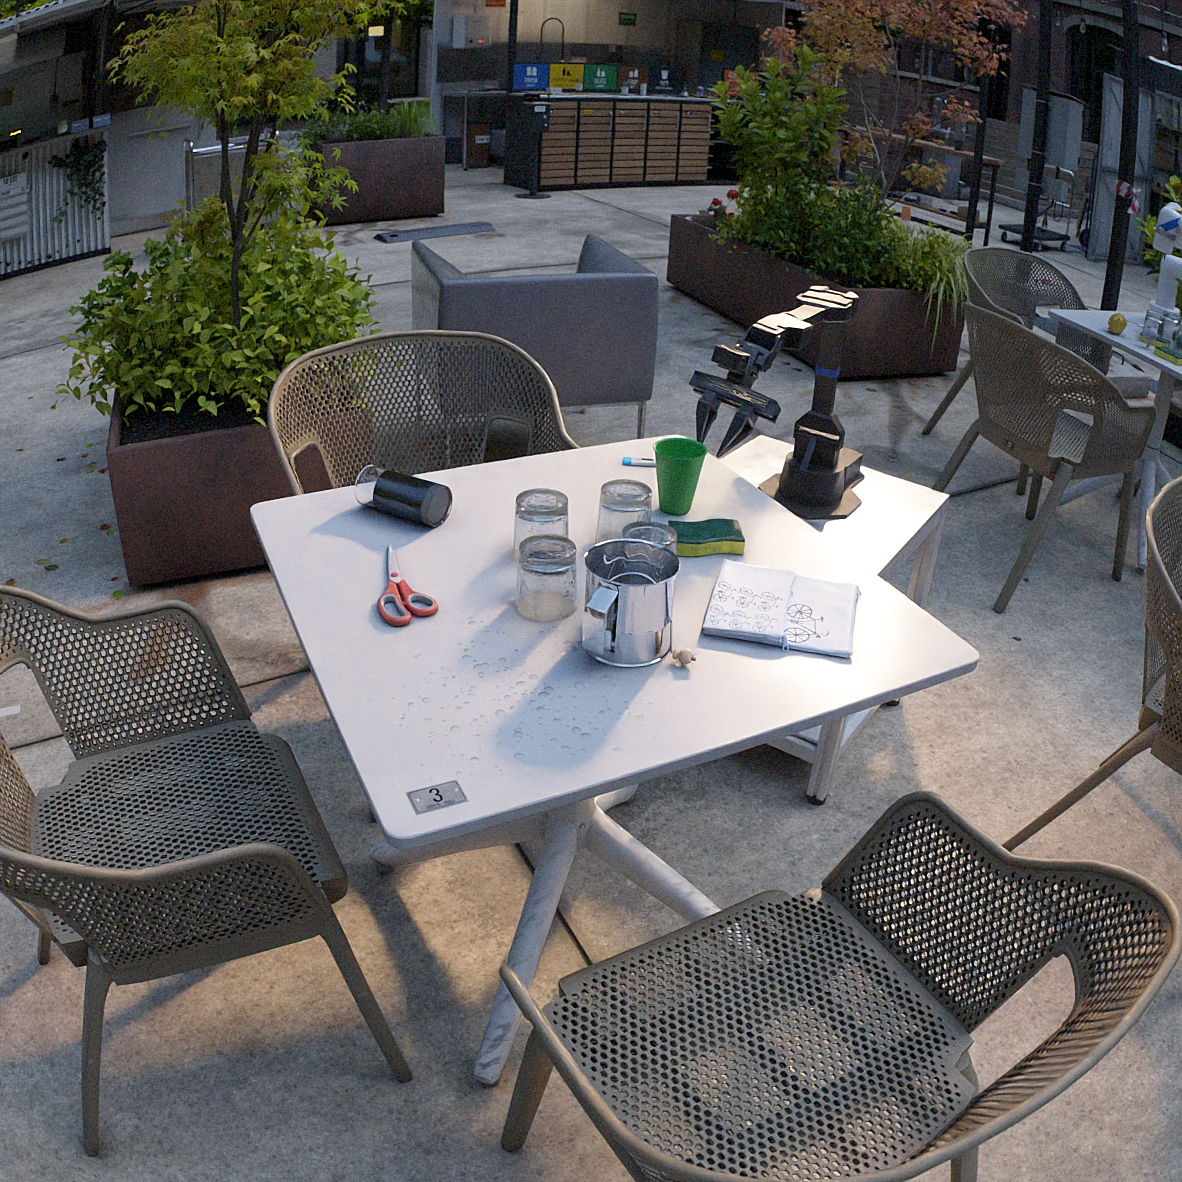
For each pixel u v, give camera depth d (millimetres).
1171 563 1701
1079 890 990
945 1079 1025
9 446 3601
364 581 1369
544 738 1102
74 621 1388
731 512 1602
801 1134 993
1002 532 3275
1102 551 3203
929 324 4524
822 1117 991
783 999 1201
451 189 9089
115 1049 1430
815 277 4348
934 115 10857
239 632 2554
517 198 8650
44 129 7921
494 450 3631
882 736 2308
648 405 4099
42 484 3293
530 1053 1160
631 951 1217
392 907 1802
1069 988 1642
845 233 4247
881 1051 1070
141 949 1092
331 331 2550
